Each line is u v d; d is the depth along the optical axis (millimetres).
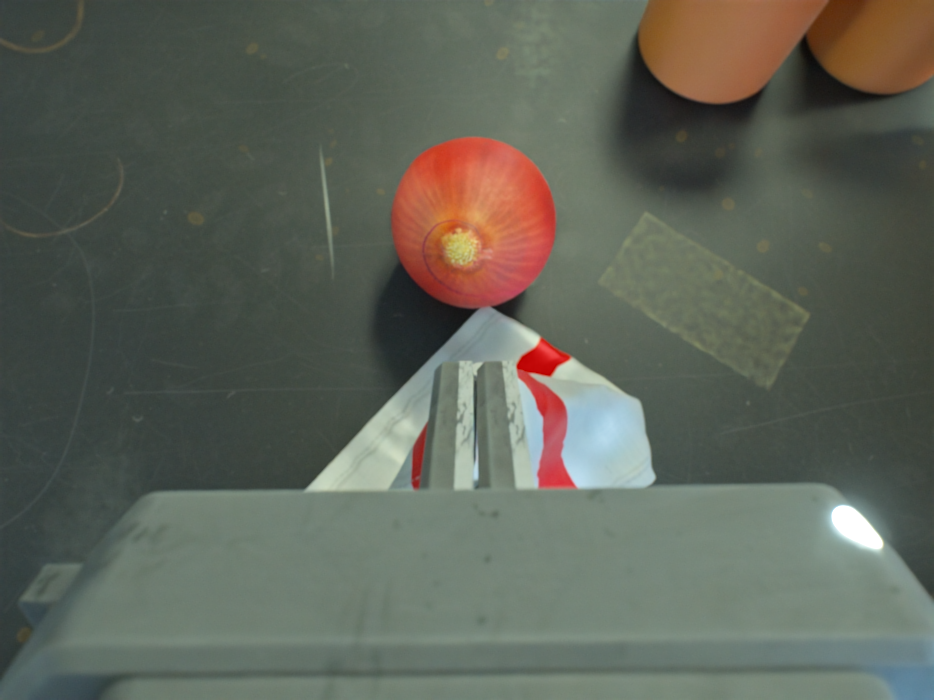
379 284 286
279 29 325
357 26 329
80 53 312
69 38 314
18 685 62
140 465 255
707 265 301
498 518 74
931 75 333
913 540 268
